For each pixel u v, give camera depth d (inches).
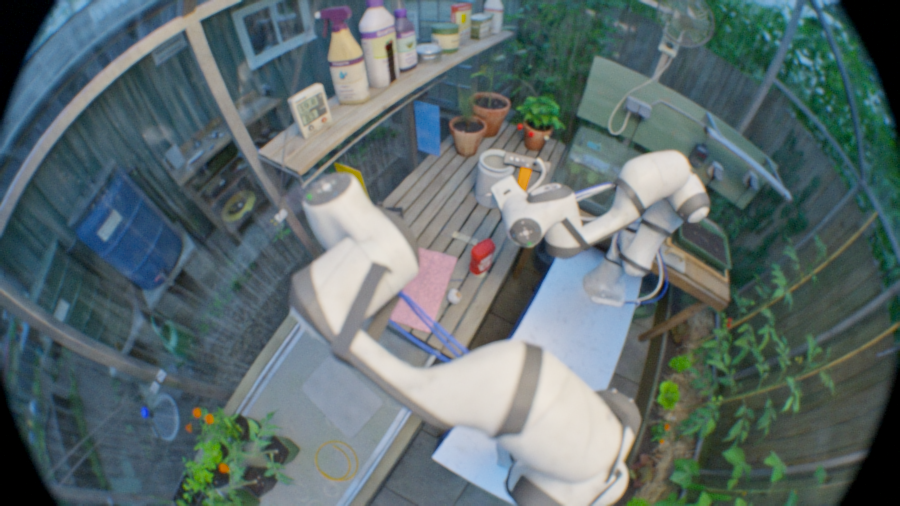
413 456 50.56
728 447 33.91
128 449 34.42
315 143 21.65
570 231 22.83
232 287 70.97
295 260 77.17
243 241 81.03
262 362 31.83
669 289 64.62
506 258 41.12
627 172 20.93
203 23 42.21
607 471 9.18
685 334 54.51
